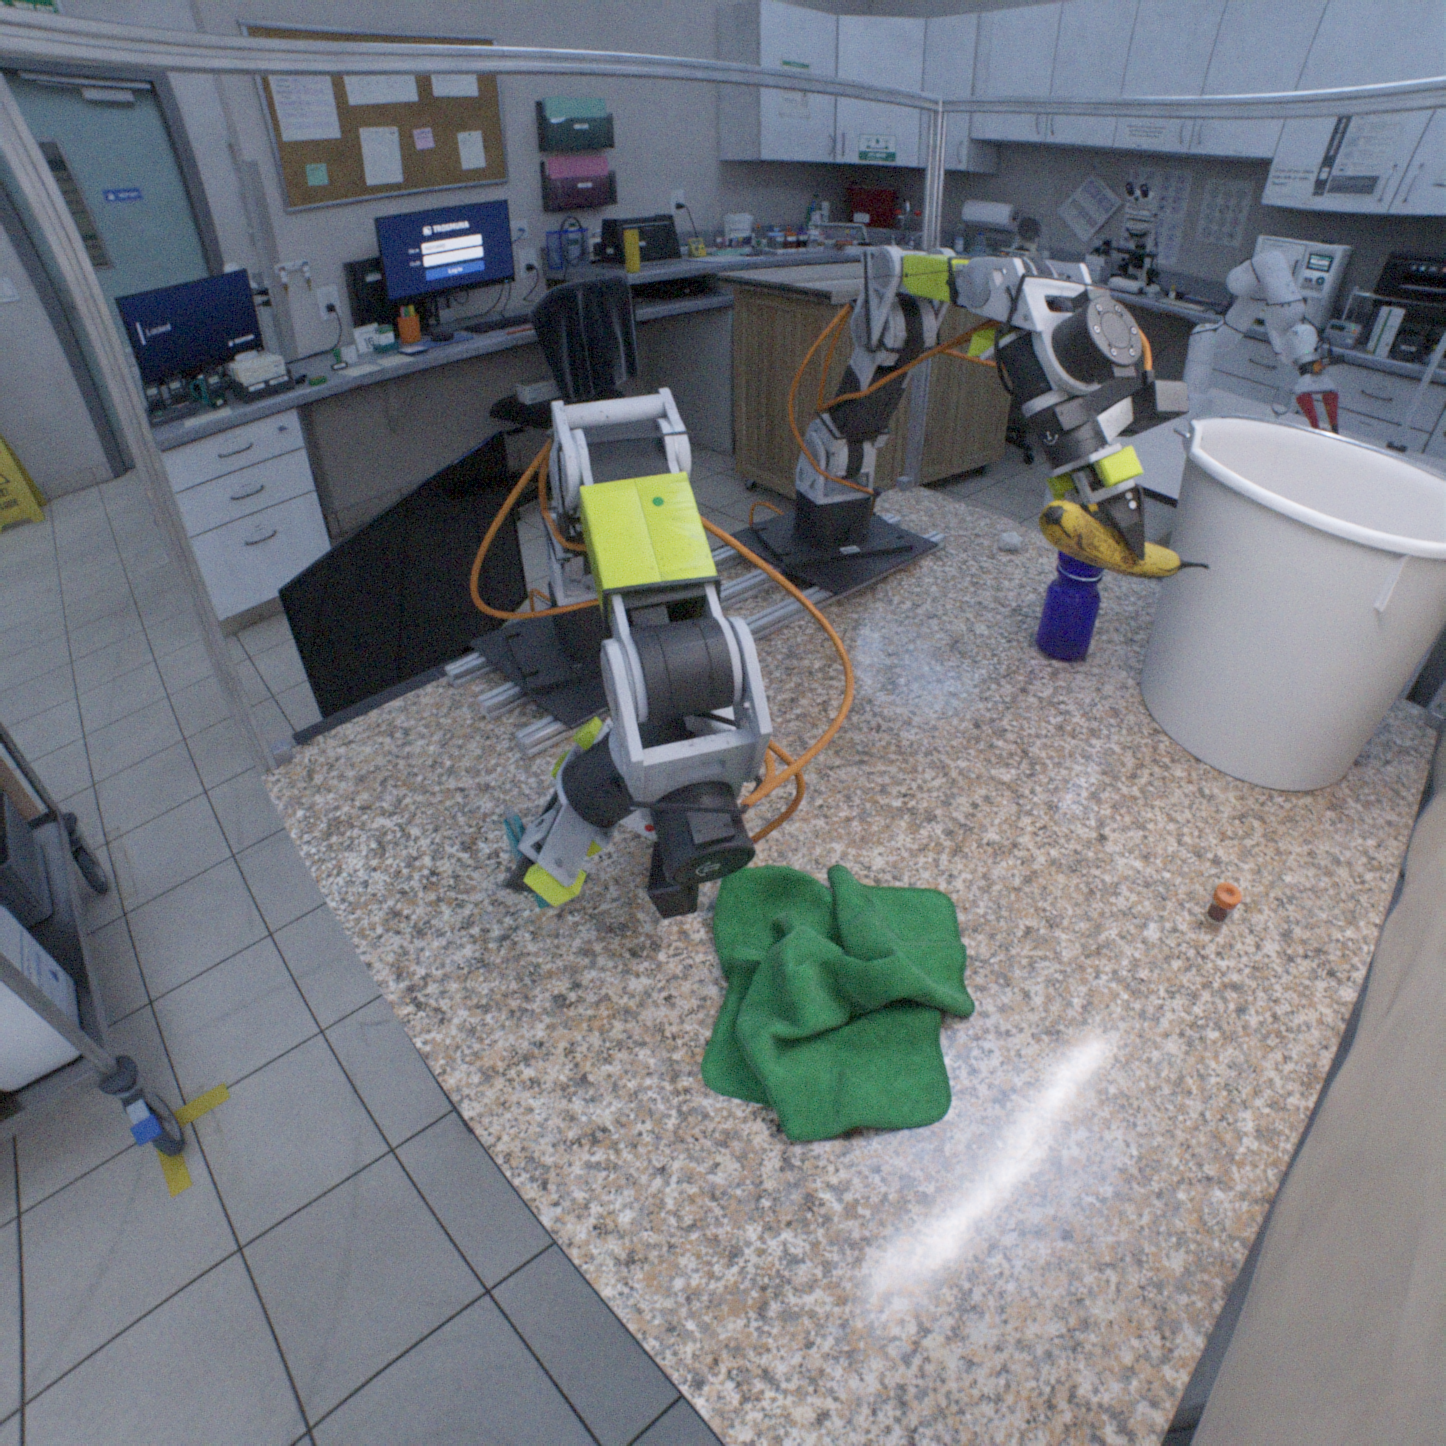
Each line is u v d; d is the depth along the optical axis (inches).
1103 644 35.05
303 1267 39.40
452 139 101.65
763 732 17.46
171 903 61.77
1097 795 27.15
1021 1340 13.72
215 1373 34.73
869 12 138.35
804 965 19.51
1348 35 84.44
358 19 85.51
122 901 61.62
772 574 22.18
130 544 127.15
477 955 22.24
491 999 21.06
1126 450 20.93
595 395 116.38
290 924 60.77
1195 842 25.11
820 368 104.13
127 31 15.68
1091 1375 13.05
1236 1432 10.99
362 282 101.83
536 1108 18.51
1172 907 22.97
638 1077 19.28
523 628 33.76
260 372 84.47
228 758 77.76
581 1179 17.05
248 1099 48.01
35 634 101.66
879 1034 19.64
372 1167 45.04
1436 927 17.00
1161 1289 14.21
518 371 131.32
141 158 138.64
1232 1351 12.92
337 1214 42.26
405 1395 34.48
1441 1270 9.08
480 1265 40.54
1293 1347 11.12
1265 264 64.62
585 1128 18.12
